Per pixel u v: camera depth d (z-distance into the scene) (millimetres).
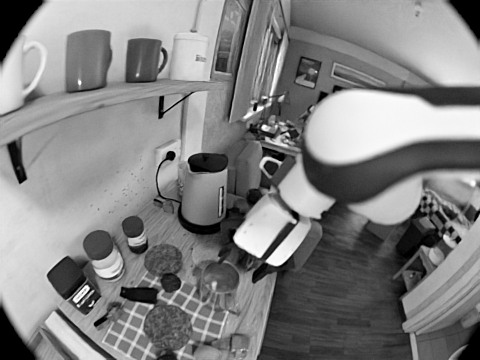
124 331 269
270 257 300
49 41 136
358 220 2304
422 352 692
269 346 913
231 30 796
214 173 500
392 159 86
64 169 283
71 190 314
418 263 1676
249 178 1224
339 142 108
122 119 421
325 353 870
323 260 1630
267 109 3232
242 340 315
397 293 1303
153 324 298
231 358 284
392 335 924
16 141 150
